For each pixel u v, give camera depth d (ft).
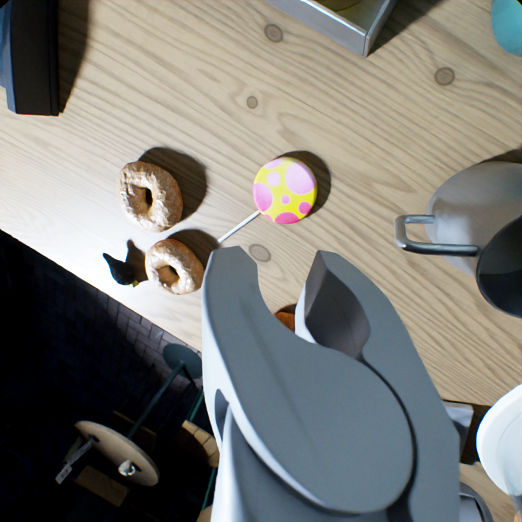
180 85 0.822
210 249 1.095
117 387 8.784
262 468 0.227
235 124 0.829
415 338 1.000
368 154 0.757
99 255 1.328
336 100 0.718
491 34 0.573
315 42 0.672
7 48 0.766
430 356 1.018
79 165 1.094
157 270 1.135
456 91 0.636
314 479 0.196
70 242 1.349
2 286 6.280
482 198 0.547
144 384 8.091
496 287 0.562
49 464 17.678
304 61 0.698
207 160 0.914
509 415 0.712
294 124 0.778
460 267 0.626
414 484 0.204
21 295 7.785
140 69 0.835
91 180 1.112
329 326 0.449
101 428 4.314
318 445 0.215
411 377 0.278
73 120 0.999
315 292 0.483
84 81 0.911
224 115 0.826
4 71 0.806
